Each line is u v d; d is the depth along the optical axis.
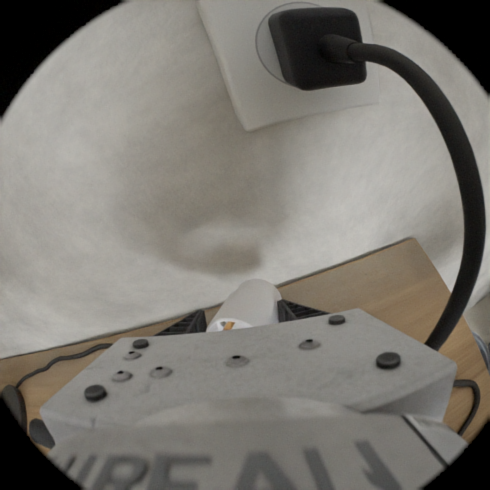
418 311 0.220
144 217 0.187
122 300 0.257
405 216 0.249
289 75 0.087
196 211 0.194
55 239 0.176
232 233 0.219
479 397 0.135
